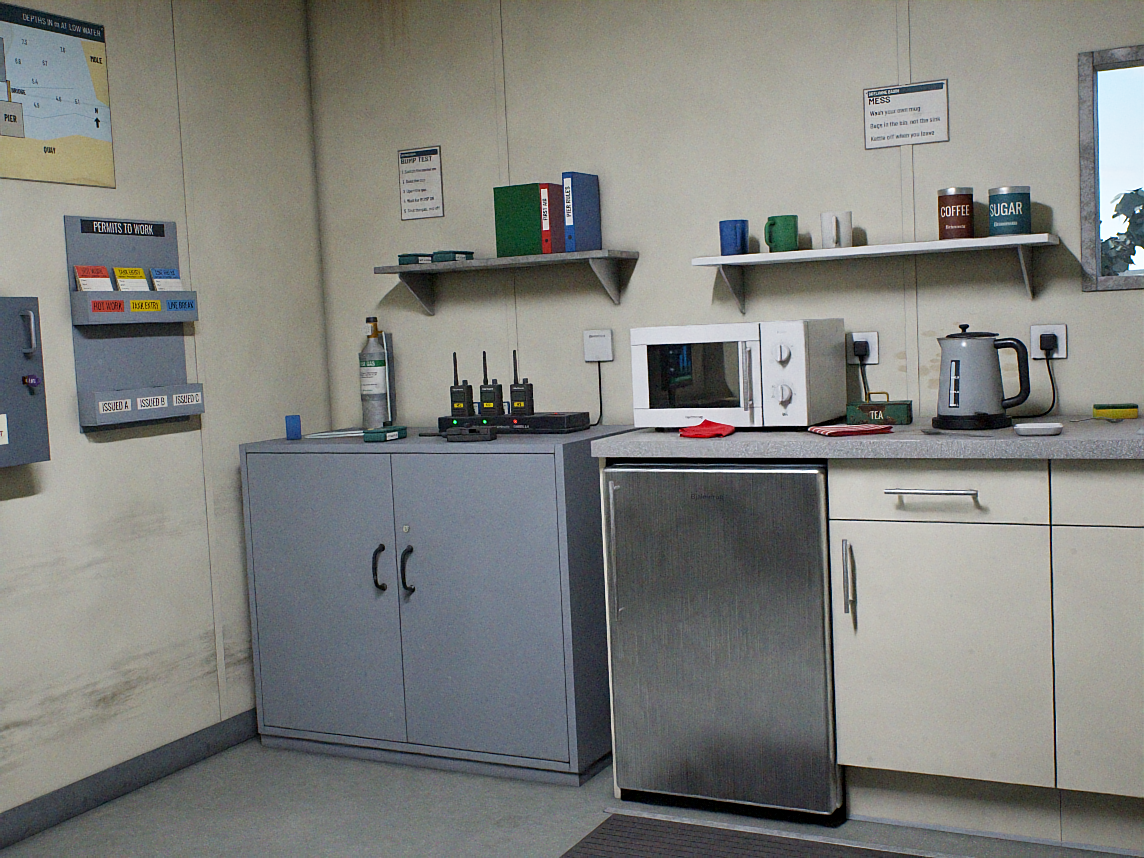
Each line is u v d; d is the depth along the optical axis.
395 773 3.650
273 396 4.147
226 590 3.952
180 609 3.783
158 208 3.718
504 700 3.542
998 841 2.992
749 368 3.287
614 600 3.237
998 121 3.365
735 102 3.675
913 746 3.016
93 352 3.502
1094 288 3.291
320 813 3.372
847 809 3.169
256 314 4.079
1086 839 2.924
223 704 3.932
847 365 3.598
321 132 4.321
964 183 3.416
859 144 3.530
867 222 3.539
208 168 3.897
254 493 3.871
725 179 3.708
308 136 4.309
